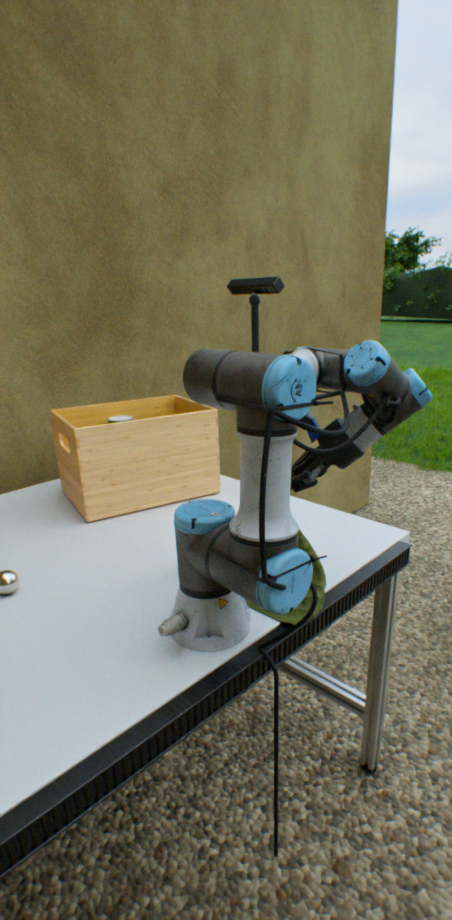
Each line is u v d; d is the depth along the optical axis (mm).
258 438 588
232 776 1375
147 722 635
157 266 1706
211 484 1352
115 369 1682
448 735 1494
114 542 1107
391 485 3530
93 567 1004
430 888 1098
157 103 1564
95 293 1567
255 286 1170
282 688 1691
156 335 1769
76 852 1182
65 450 1242
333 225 2335
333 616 903
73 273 1501
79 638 791
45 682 699
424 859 1157
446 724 1533
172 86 1587
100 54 1403
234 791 1332
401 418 788
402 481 3605
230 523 660
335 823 1244
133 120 1521
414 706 1605
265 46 1814
